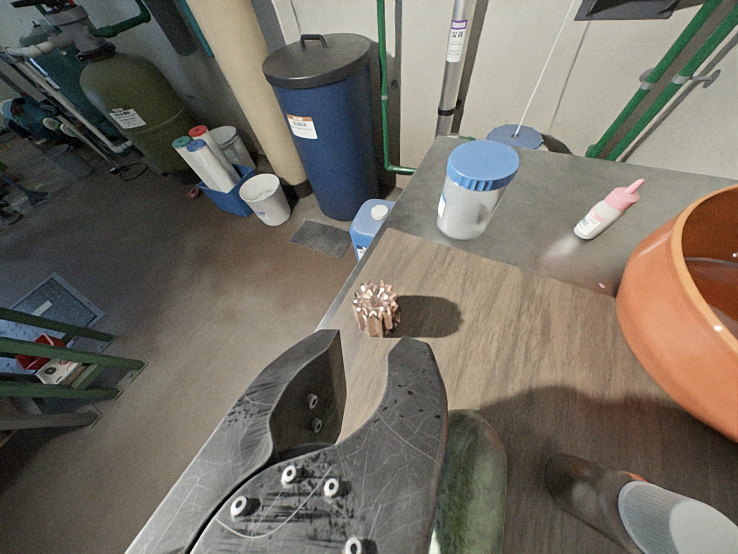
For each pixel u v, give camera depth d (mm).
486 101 1021
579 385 206
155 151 1723
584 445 185
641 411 191
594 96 857
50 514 934
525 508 172
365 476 61
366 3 948
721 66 613
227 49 1012
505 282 264
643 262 194
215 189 1598
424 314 257
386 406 80
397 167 1383
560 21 759
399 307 247
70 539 886
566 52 805
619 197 232
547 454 185
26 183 2426
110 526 891
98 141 2473
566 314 238
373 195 1469
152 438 1030
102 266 1636
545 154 367
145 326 1335
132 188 2113
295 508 56
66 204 2116
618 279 251
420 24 923
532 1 753
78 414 1047
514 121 1031
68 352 928
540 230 296
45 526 916
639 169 327
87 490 960
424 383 91
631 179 319
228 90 1686
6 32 2538
